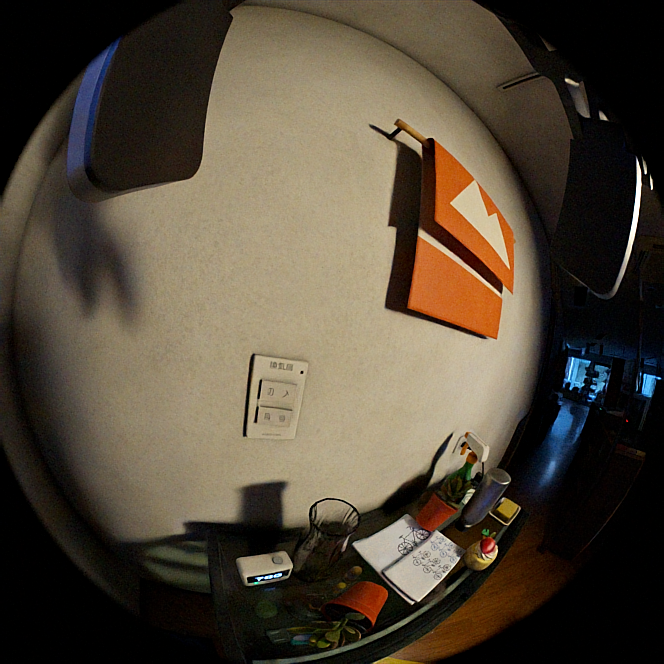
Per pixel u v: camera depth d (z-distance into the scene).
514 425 0.877
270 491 0.256
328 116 0.225
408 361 0.330
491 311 0.395
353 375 0.289
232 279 0.213
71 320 0.115
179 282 0.188
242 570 0.110
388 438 0.338
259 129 0.191
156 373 0.183
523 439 1.388
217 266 0.204
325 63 0.194
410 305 0.275
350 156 0.249
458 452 0.495
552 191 0.570
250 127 0.186
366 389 0.301
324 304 0.260
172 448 0.192
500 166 0.507
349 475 0.315
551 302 1.090
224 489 0.225
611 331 1.368
